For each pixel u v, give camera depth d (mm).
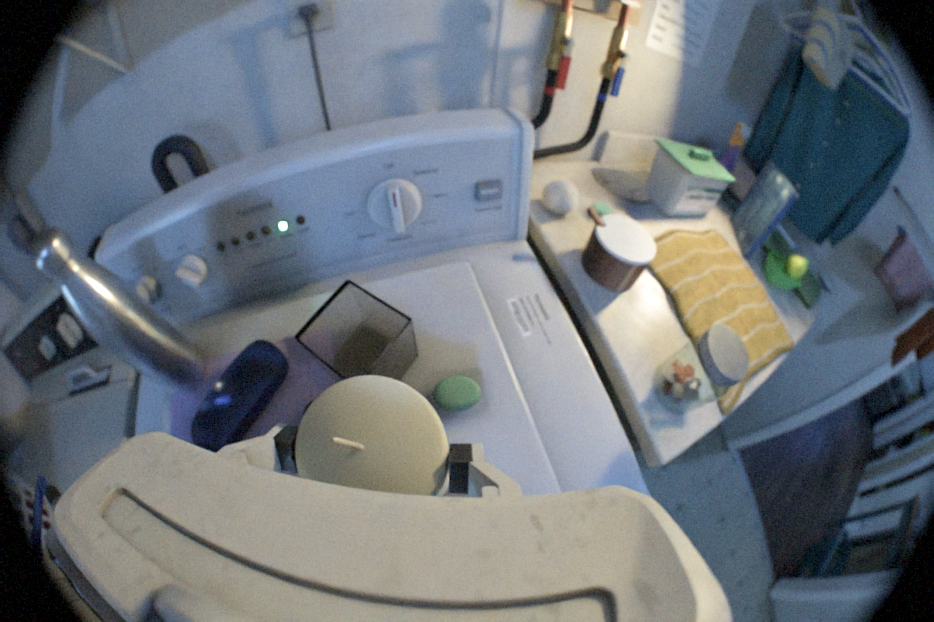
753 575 678
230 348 301
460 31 346
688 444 309
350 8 262
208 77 242
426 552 57
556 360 352
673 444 310
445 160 341
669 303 431
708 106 555
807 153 456
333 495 72
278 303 368
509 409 295
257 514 55
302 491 70
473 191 381
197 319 341
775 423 820
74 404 198
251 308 360
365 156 306
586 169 629
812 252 607
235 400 234
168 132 266
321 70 330
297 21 243
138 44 115
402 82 398
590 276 443
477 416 289
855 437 991
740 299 443
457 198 381
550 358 353
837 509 716
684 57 422
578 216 525
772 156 590
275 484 69
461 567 53
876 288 354
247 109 323
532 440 279
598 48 407
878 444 823
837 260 505
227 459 74
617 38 340
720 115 586
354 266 398
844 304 498
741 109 567
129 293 159
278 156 283
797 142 480
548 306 393
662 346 387
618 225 414
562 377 340
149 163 279
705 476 1038
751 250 502
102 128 162
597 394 330
